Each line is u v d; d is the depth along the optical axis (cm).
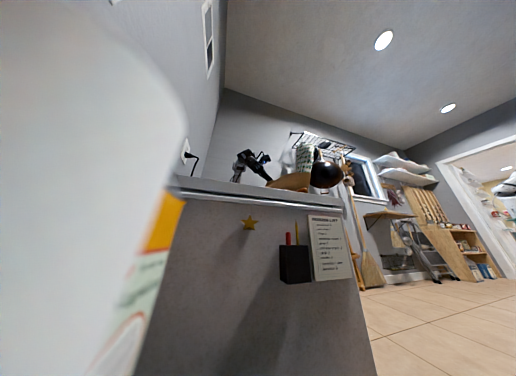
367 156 229.2
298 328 28.6
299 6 113.2
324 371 27.2
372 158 232.3
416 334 64.3
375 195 203.0
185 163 72.4
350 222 156.0
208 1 66.1
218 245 29.6
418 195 215.3
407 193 217.6
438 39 130.4
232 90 177.7
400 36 128.9
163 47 38.2
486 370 46.8
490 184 428.5
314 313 30.8
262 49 139.2
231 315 25.7
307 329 29.0
